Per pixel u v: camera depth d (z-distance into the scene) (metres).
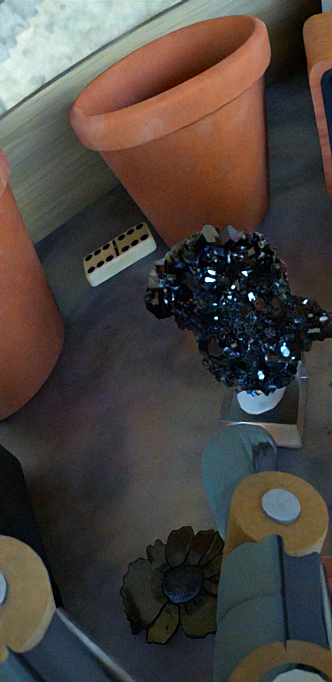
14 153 0.321
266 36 0.185
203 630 0.125
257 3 0.325
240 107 0.189
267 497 0.060
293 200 0.254
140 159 0.202
